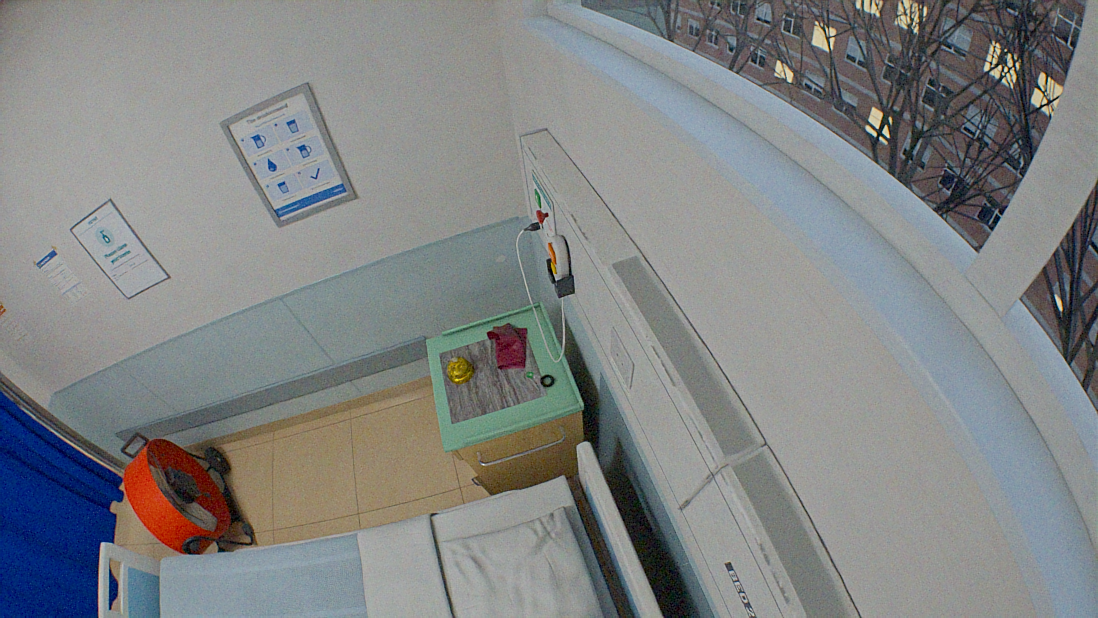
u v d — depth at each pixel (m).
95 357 1.325
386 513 1.867
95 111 0.737
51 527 0.973
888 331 0.214
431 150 1.373
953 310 0.210
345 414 2.279
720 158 0.354
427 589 1.084
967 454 0.153
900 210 0.246
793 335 0.346
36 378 1.178
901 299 0.224
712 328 0.503
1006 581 0.110
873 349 0.248
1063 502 0.093
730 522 0.414
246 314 1.565
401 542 1.195
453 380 1.374
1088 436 0.092
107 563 0.814
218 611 0.968
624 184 0.642
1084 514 0.077
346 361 1.978
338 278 1.621
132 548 1.581
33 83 0.517
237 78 0.939
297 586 1.079
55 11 0.435
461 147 1.404
